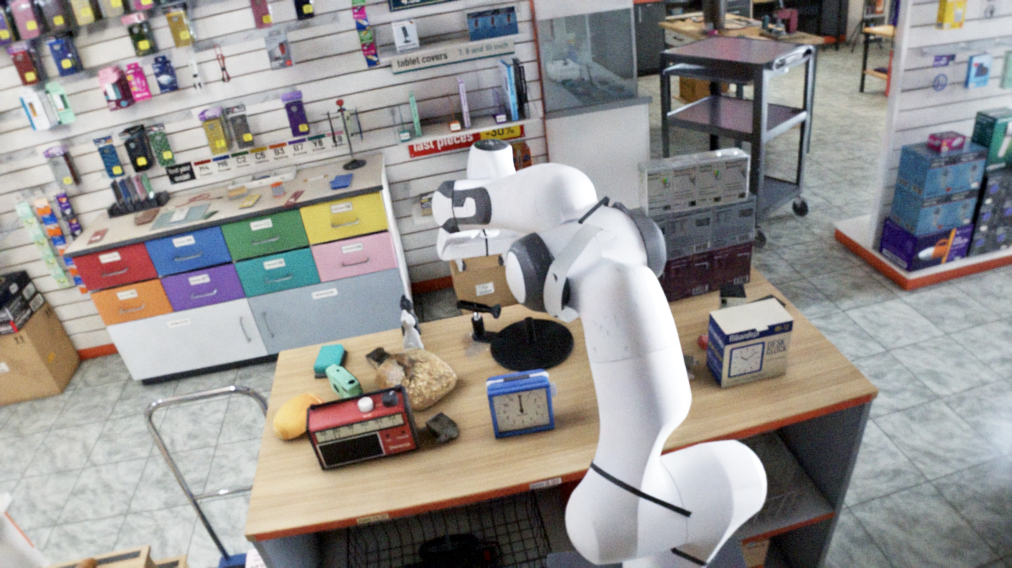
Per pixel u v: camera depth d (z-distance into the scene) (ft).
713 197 4.725
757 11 23.646
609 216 2.700
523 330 5.048
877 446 7.001
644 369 2.283
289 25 9.122
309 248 9.373
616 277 2.349
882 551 5.837
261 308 9.734
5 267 10.251
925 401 7.454
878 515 6.203
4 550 5.375
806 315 9.425
